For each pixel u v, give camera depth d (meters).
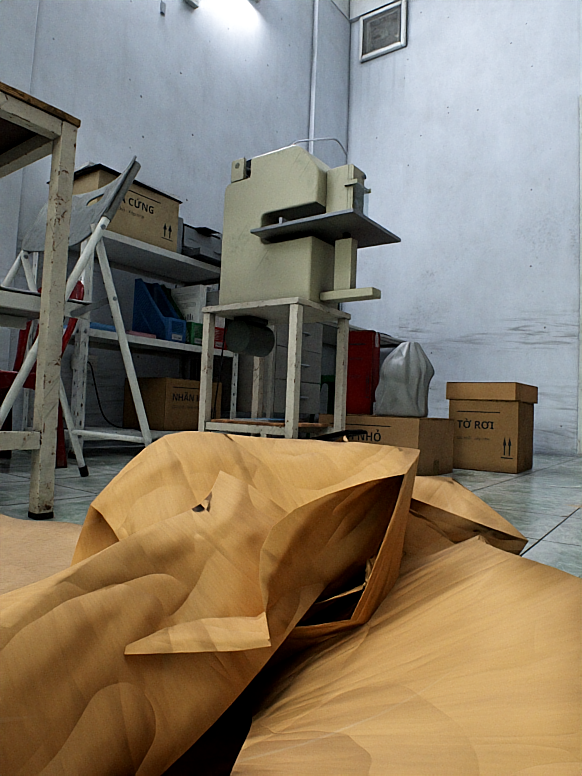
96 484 1.436
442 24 3.999
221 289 1.930
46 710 0.111
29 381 1.671
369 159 4.315
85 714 0.118
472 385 2.259
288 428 1.640
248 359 2.826
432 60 4.034
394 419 1.923
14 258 2.250
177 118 3.016
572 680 0.118
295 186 1.760
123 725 0.124
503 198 3.670
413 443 1.874
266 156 1.841
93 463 1.920
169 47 2.959
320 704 0.141
